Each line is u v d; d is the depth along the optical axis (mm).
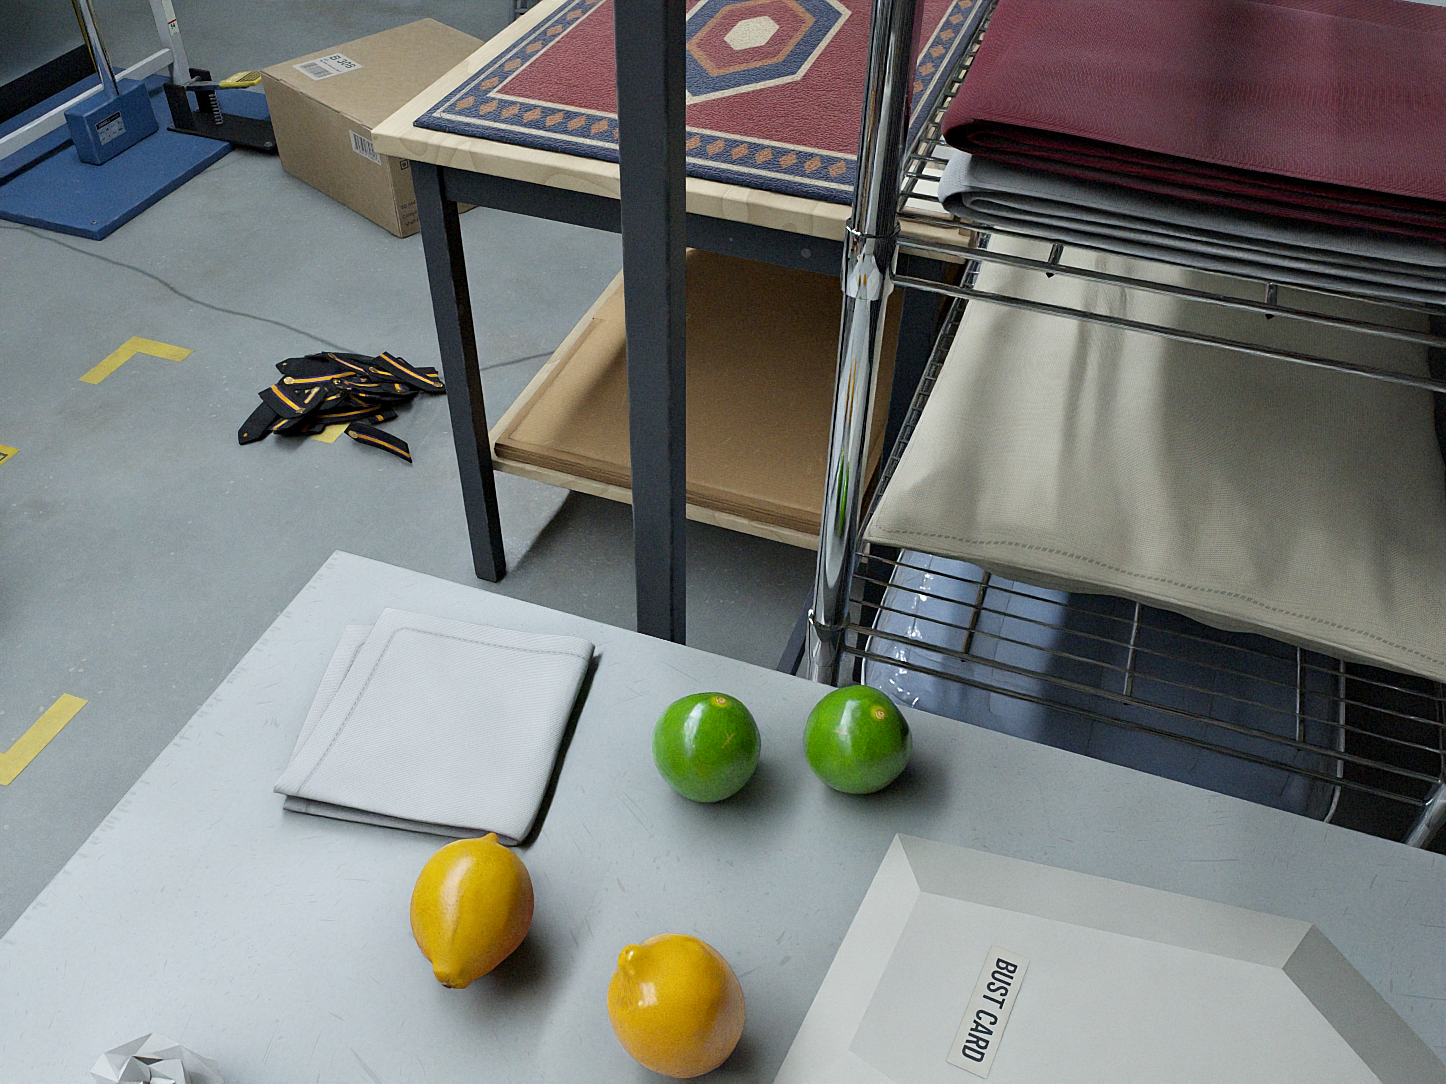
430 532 2202
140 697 1913
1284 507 814
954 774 775
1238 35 744
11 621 2025
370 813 738
